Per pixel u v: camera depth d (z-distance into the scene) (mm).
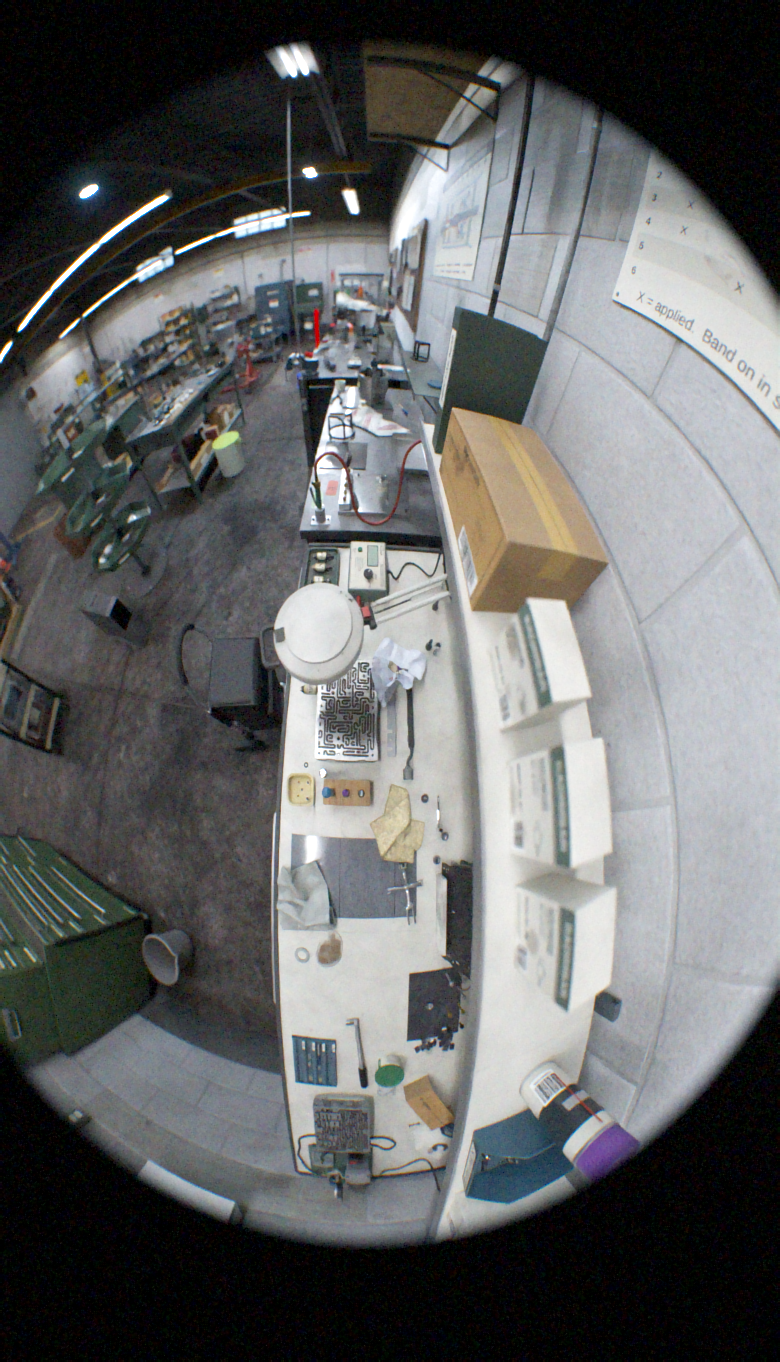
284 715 803
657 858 170
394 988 494
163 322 4239
